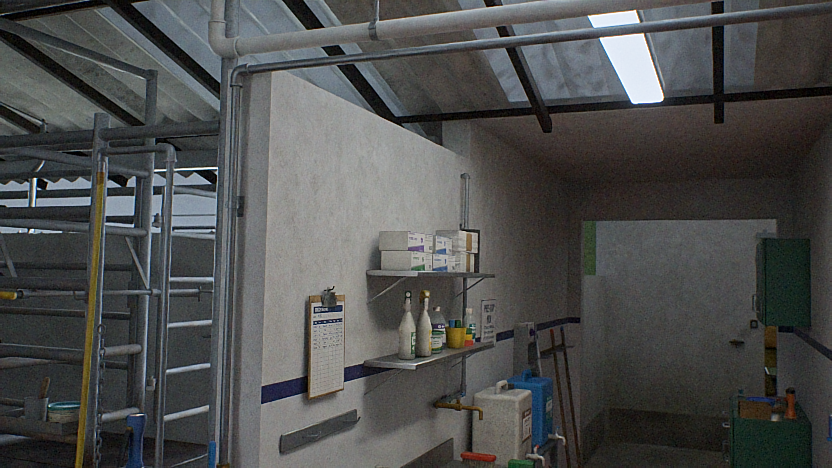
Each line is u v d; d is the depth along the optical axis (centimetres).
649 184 586.0
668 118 356.8
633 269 784.5
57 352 239.9
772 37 285.4
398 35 197.7
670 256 770.8
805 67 295.4
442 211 334.1
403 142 293.5
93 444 234.5
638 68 243.7
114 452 379.8
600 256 798.6
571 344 602.3
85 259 445.4
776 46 291.8
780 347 543.4
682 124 369.8
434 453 320.6
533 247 494.3
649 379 771.7
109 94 410.7
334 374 236.6
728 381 742.5
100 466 352.4
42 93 416.0
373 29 198.8
